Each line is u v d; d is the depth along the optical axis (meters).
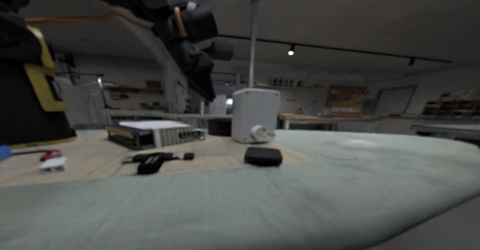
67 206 0.088
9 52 0.178
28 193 0.101
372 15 1.814
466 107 3.464
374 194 0.109
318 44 2.630
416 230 0.487
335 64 3.721
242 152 0.205
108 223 0.076
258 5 1.683
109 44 2.818
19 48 0.183
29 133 0.207
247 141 0.256
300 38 2.427
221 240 0.071
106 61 3.434
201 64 0.254
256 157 0.154
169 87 3.703
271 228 0.077
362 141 0.305
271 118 0.259
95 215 0.082
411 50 2.798
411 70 4.101
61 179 0.119
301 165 0.163
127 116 3.910
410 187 0.121
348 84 4.361
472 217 0.382
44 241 0.066
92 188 0.108
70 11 1.861
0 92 0.182
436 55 3.012
